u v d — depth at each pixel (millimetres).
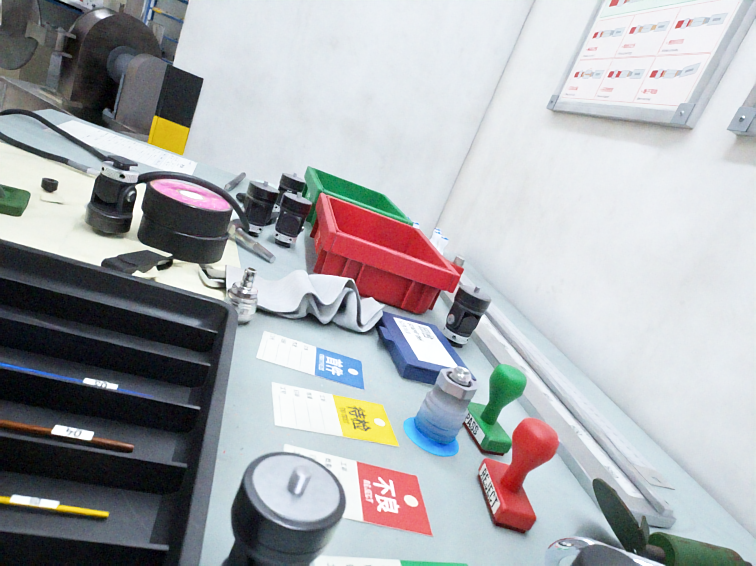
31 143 606
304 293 427
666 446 504
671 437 502
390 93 1093
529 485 344
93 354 275
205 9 971
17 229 392
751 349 455
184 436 253
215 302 362
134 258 399
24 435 218
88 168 567
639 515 350
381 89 1087
